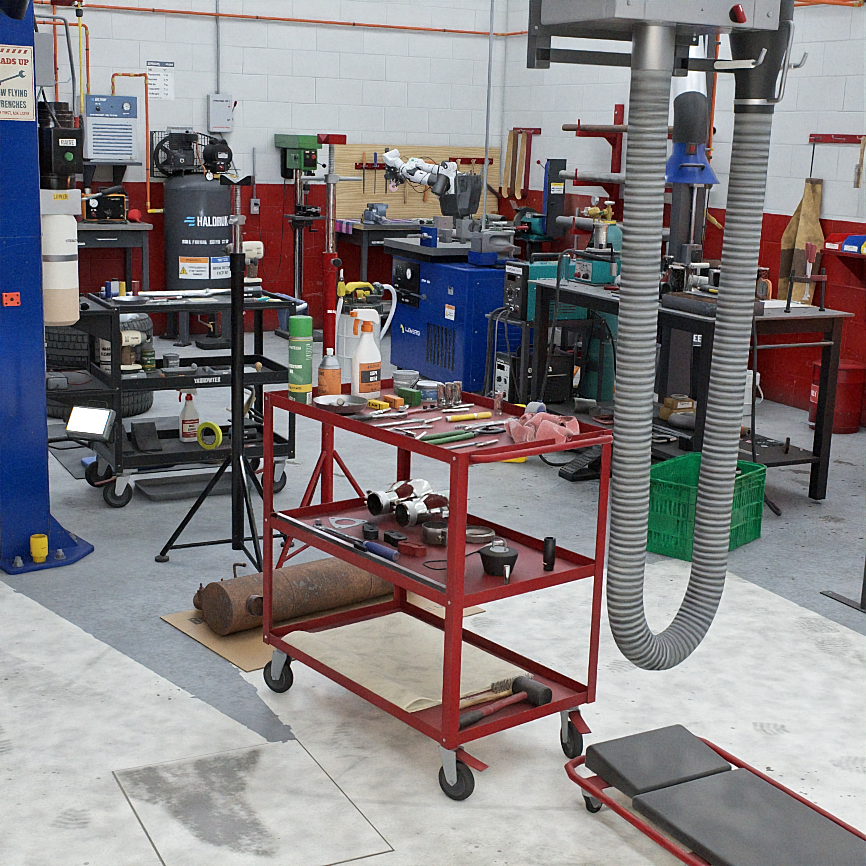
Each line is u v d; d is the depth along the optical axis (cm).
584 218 996.4
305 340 362.7
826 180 799.8
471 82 1117.4
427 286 836.5
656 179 296.0
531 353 745.8
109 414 488.8
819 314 588.2
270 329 1084.8
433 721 337.5
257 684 396.1
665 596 483.9
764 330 579.1
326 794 331.3
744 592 490.9
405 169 1006.5
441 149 1115.8
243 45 1025.8
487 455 306.7
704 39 709.7
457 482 308.5
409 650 382.3
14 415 485.7
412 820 320.7
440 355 827.3
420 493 390.1
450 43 1101.6
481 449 311.5
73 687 389.9
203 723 369.2
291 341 363.2
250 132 1042.8
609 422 663.0
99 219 951.2
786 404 845.5
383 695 348.3
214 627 432.4
